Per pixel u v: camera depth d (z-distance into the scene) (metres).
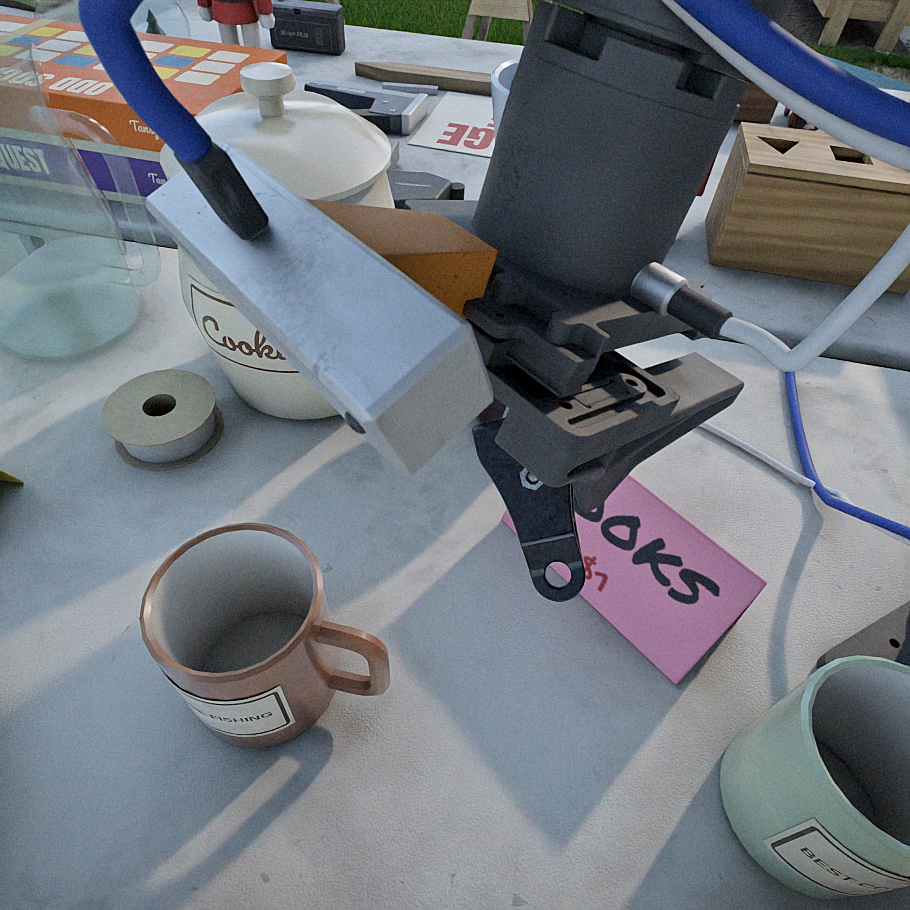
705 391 0.194
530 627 0.386
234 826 0.310
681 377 0.197
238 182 0.118
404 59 1.050
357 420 0.107
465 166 0.797
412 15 3.527
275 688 0.281
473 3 2.313
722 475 0.473
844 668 0.277
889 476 0.479
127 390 0.467
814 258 0.637
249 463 0.462
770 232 0.628
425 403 0.109
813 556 0.429
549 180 0.154
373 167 0.380
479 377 0.116
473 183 0.767
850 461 0.488
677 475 0.471
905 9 3.368
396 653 0.371
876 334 0.598
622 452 0.221
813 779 0.251
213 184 0.115
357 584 0.400
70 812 0.311
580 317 0.150
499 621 0.387
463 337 0.105
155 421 0.448
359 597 0.394
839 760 0.336
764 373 0.554
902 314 0.622
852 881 0.263
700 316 0.160
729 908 0.296
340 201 0.374
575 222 0.156
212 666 0.356
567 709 0.354
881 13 3.431
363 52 1.064
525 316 0.156
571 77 0.142
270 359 0.423
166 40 0.737
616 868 0.305
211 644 0.359
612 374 0.175
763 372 0.554
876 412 0.526
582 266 0.162
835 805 0.243
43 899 0.287
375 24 3.351
